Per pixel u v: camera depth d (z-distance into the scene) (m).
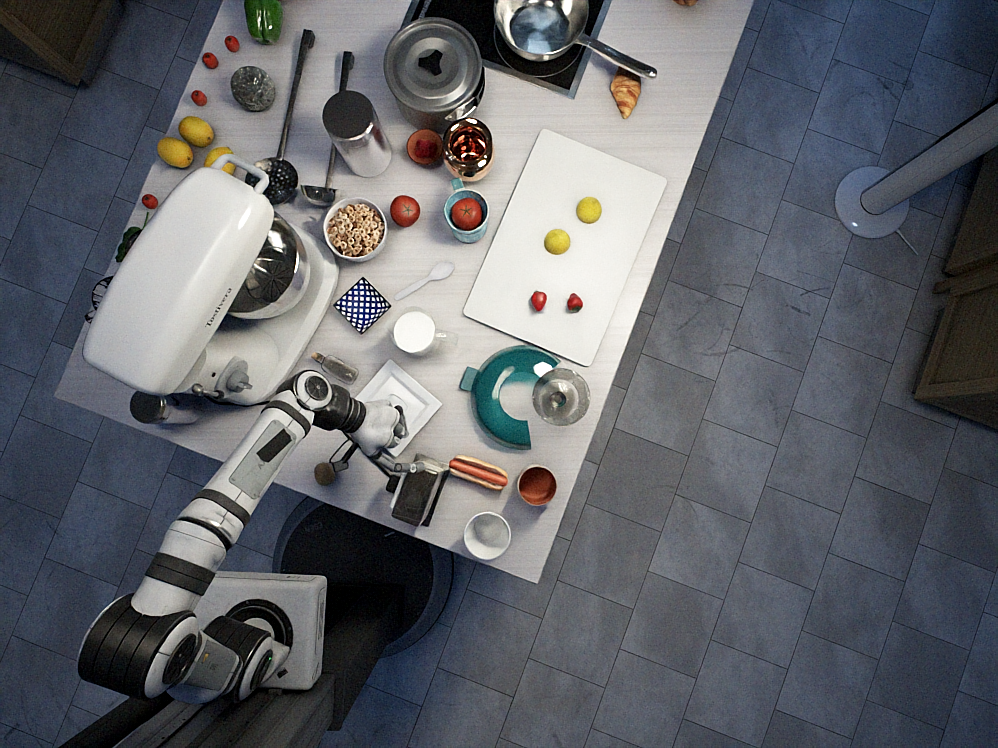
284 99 1.278
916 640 2.102
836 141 2.217
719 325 2.174
